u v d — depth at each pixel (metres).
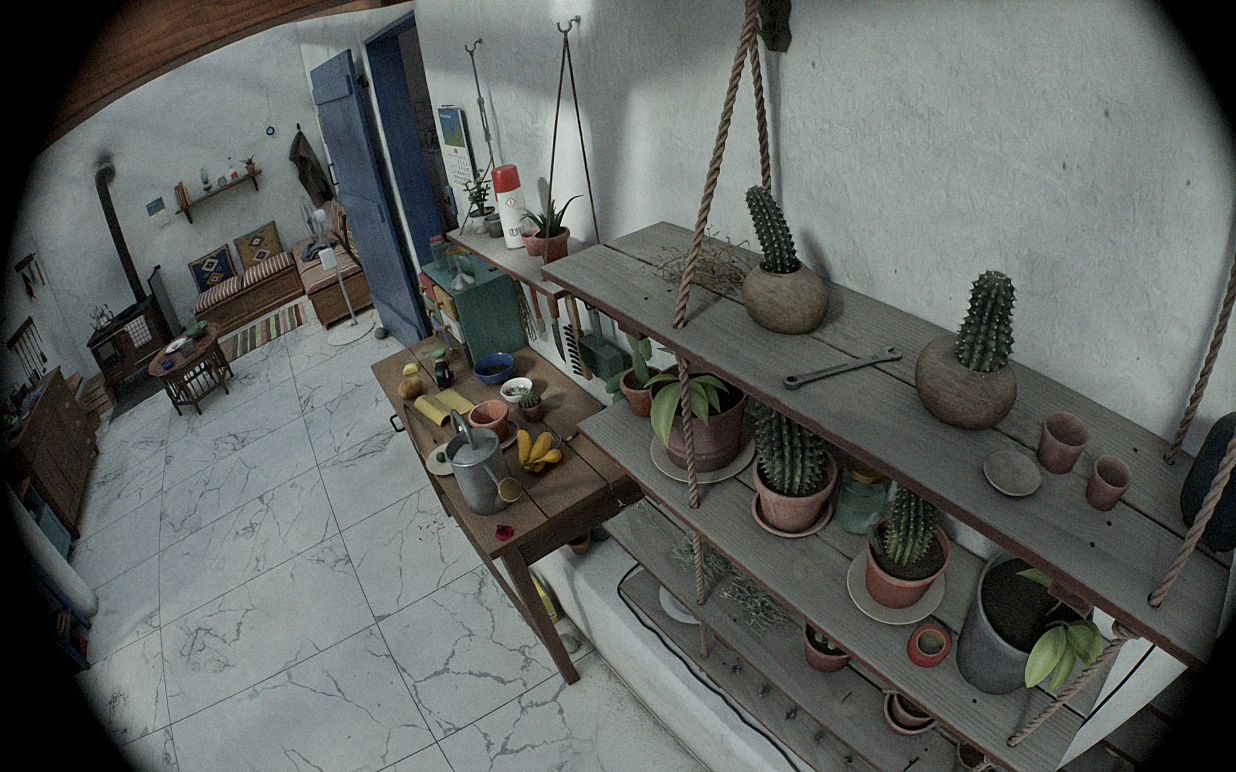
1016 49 0.401
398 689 1.691
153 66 0.396
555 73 1.080
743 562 0.789
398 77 2.460
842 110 0.620
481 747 1.509
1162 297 0.378
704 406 0.847
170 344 3.447
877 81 0.558
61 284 3.404
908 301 0.673
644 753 1.469
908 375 0.572
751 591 1.036
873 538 0.667
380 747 1.489
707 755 1.306
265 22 0.471
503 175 1.217
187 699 1.532
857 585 0.715
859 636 0.656
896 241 0.649
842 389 0.568
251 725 1.492
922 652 0.596
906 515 0.611
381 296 3.592
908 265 0.650
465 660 1.796
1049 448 0.417
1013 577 0.550
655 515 1.260
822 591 0.726
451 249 1.737
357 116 2.462
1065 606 0.496
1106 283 0.432
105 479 2.812
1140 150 0.340
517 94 1.246
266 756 1.391
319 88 2.738
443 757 1.473
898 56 0.518
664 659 1.257
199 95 3.781
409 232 2.881
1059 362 0.517
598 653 1.794
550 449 1.483
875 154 0.614
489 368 1.787
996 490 0.424
